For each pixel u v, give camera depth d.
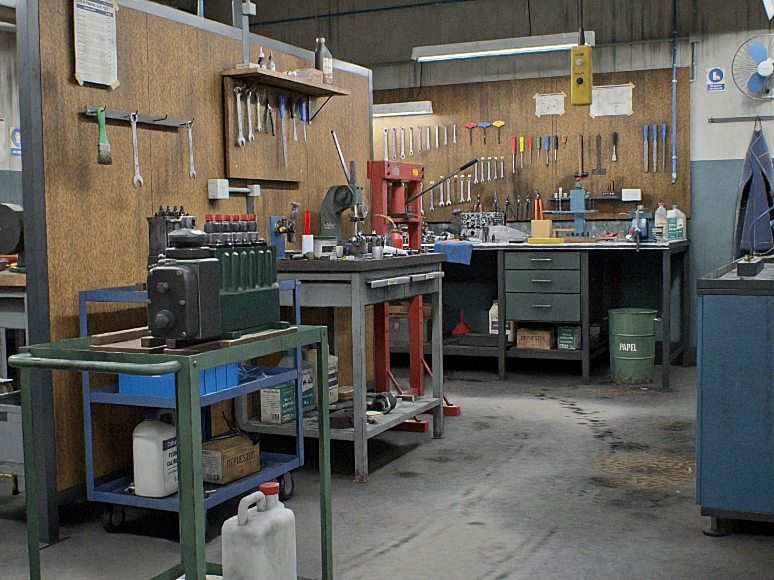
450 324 7.662
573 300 6.225
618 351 6.221
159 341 2.146
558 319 6.274
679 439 4.629
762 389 3.095
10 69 6.551
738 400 3.127
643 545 3.132
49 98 3.198
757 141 6.537
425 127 7.593
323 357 2.369
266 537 2.272
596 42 7.039
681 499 3.637
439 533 3.298
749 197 6.582
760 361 3.091
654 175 6.905
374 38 7.753
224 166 4.137
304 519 3.481
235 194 4.217
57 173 3.239
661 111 6.853
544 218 7.257
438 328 4.708
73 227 3.312
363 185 5.369
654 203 6.919
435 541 3.215
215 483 3.502
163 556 3.107
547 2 7.164
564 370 6.831
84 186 3.358
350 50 7.847
